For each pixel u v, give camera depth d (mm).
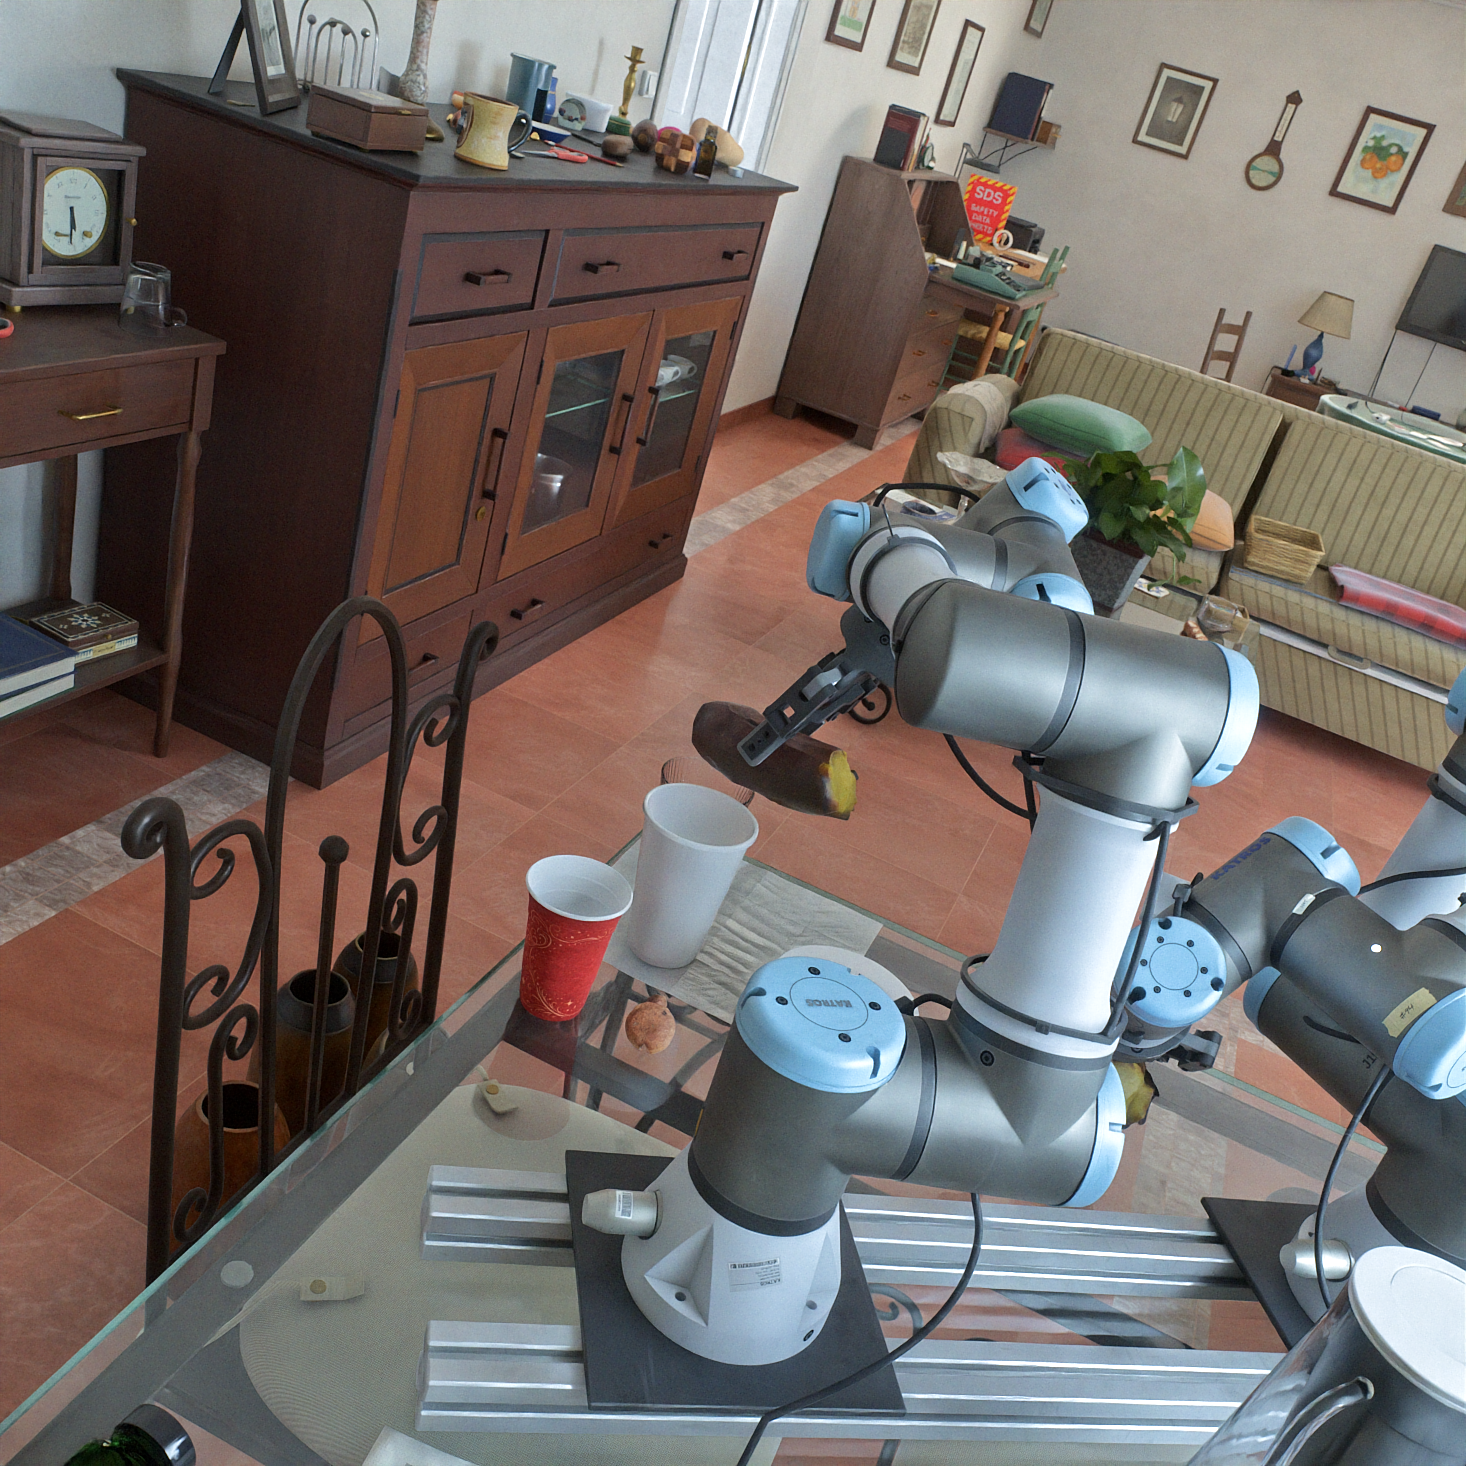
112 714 2658
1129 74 8132
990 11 6888
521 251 2535
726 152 3477
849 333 5942
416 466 2529
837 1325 819
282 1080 1715
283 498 2439
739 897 1276
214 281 2338
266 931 1028
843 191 5750
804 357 6049
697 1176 771
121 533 2603
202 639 2620
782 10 4693
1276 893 828
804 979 752
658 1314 779
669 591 3986
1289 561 4126
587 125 3419
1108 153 8315
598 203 2727
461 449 2655
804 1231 763
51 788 2405
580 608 3505
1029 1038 727
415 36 2417
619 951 1154
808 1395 740
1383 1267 653
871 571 841
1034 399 4326
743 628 3892
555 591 3319
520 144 2388
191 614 2608
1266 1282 949
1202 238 8287
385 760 2777
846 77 5388
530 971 1041
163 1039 946
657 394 3350
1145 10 7992
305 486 2414
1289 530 4354
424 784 2738
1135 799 699
